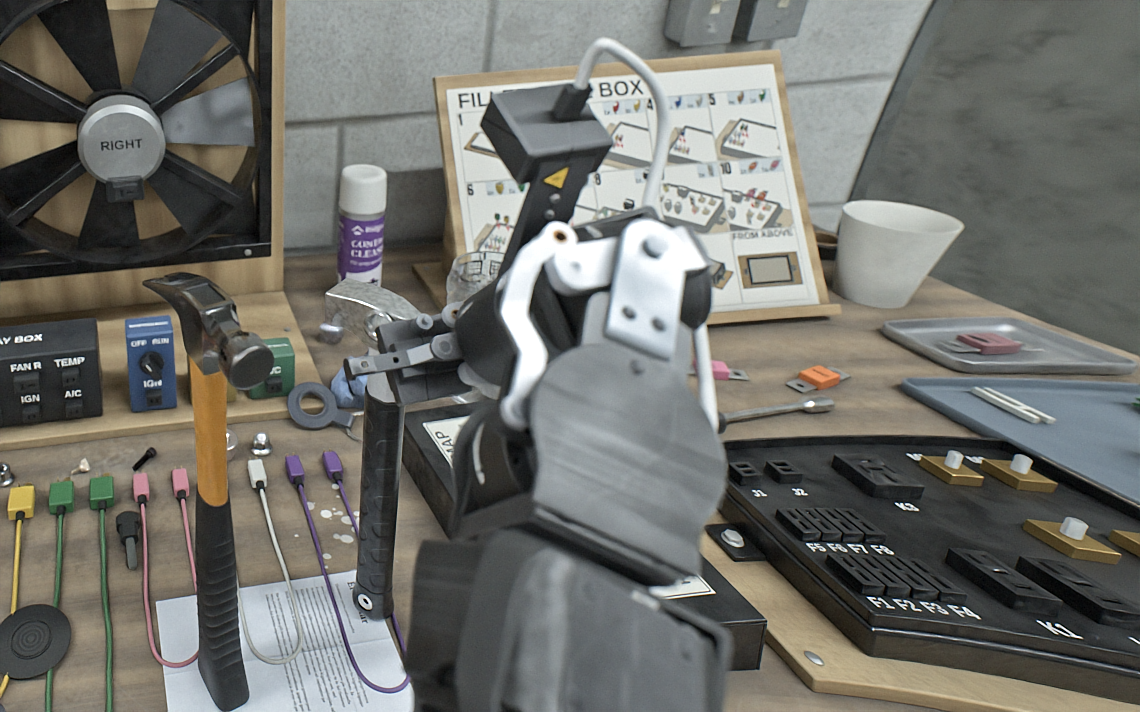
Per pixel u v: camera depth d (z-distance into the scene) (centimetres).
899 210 105.3
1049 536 70.4
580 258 33.3
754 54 105.1
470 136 100.5
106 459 82.7
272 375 87.4
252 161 92.0
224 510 53.6
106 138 83.5
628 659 26.3
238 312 104.2
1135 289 185.4
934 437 77.9
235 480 79.4
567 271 33.0
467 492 35.5
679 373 30.7
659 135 37.8
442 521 73.2
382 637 64.0
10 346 84.1
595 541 27.7
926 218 103.8
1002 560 68.8
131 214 94.7
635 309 31.5
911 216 104.7
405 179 119.7
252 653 63.1
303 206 119.3
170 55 86.7
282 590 68.0
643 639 26.8
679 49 116.7
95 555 72.0
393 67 112.5
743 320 99.5
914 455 77.1
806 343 97.3
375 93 113.7
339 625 64.9
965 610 64.7
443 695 29.3
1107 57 184.0
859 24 118.6
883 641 62.6
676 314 31.5
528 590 26.7
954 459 74.5
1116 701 64.3
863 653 63.4
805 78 121.0
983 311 103.9
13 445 84.1
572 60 115.4
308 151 115.9
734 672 62.3
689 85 103.8
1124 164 183.7
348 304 55.8
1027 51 191.9
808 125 124.3
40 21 90.6
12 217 89.0
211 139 90.6
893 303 103.6
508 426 31.2
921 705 62.3
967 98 200.1
